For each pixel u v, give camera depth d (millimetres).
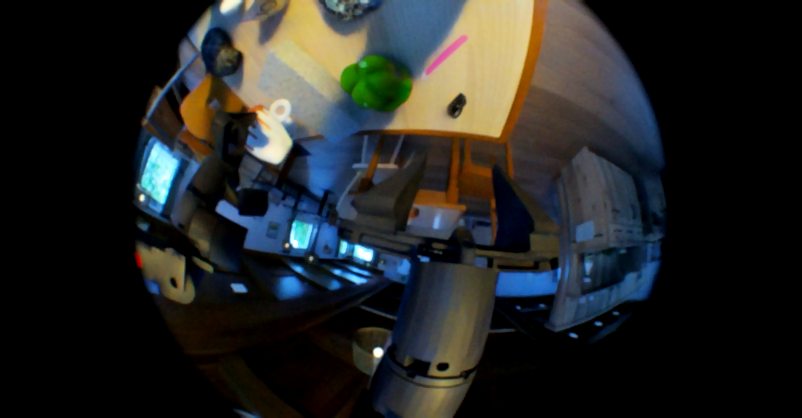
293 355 906
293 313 1506
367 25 111
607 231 354
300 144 1805
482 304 54
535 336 1350
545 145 887
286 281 2768
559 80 375
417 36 123
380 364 62
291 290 2460
